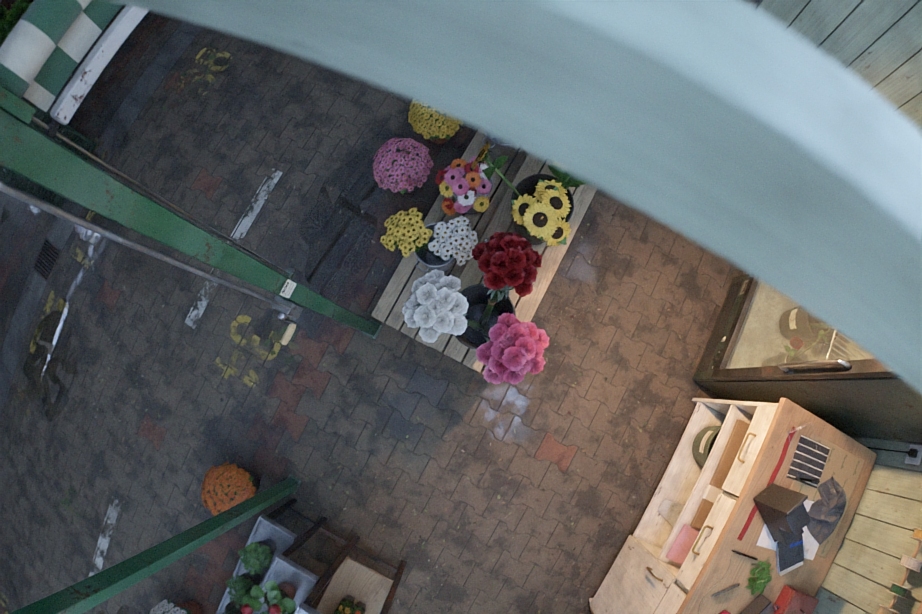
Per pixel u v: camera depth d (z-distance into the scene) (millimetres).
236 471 2143
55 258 2558
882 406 1295
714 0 100
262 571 1784
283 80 2729
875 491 1512
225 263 937
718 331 2432
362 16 134
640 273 2596
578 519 2419
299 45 170
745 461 1693
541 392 2504
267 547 1856
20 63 308
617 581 2146
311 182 2637
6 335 2478
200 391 2472
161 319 2519
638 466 2459
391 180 2315
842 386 1360
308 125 2685
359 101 2710
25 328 2490
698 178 134
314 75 2734
